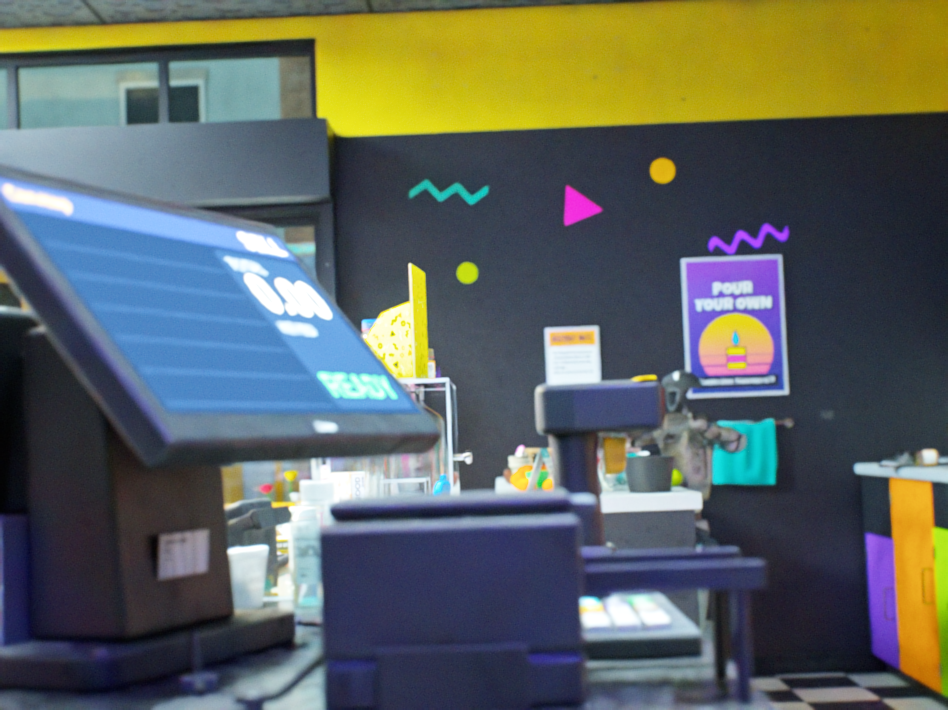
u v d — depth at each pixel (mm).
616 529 4266
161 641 988
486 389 6744
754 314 6722
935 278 6728
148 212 1060
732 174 6772
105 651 942
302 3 6660
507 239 6778
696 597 4252
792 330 6729
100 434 995
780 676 6600
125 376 852
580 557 791
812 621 6659
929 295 6724
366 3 6682
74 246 927
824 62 6790
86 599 995
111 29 6868
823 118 6777
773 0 6810
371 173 6807
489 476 6723
